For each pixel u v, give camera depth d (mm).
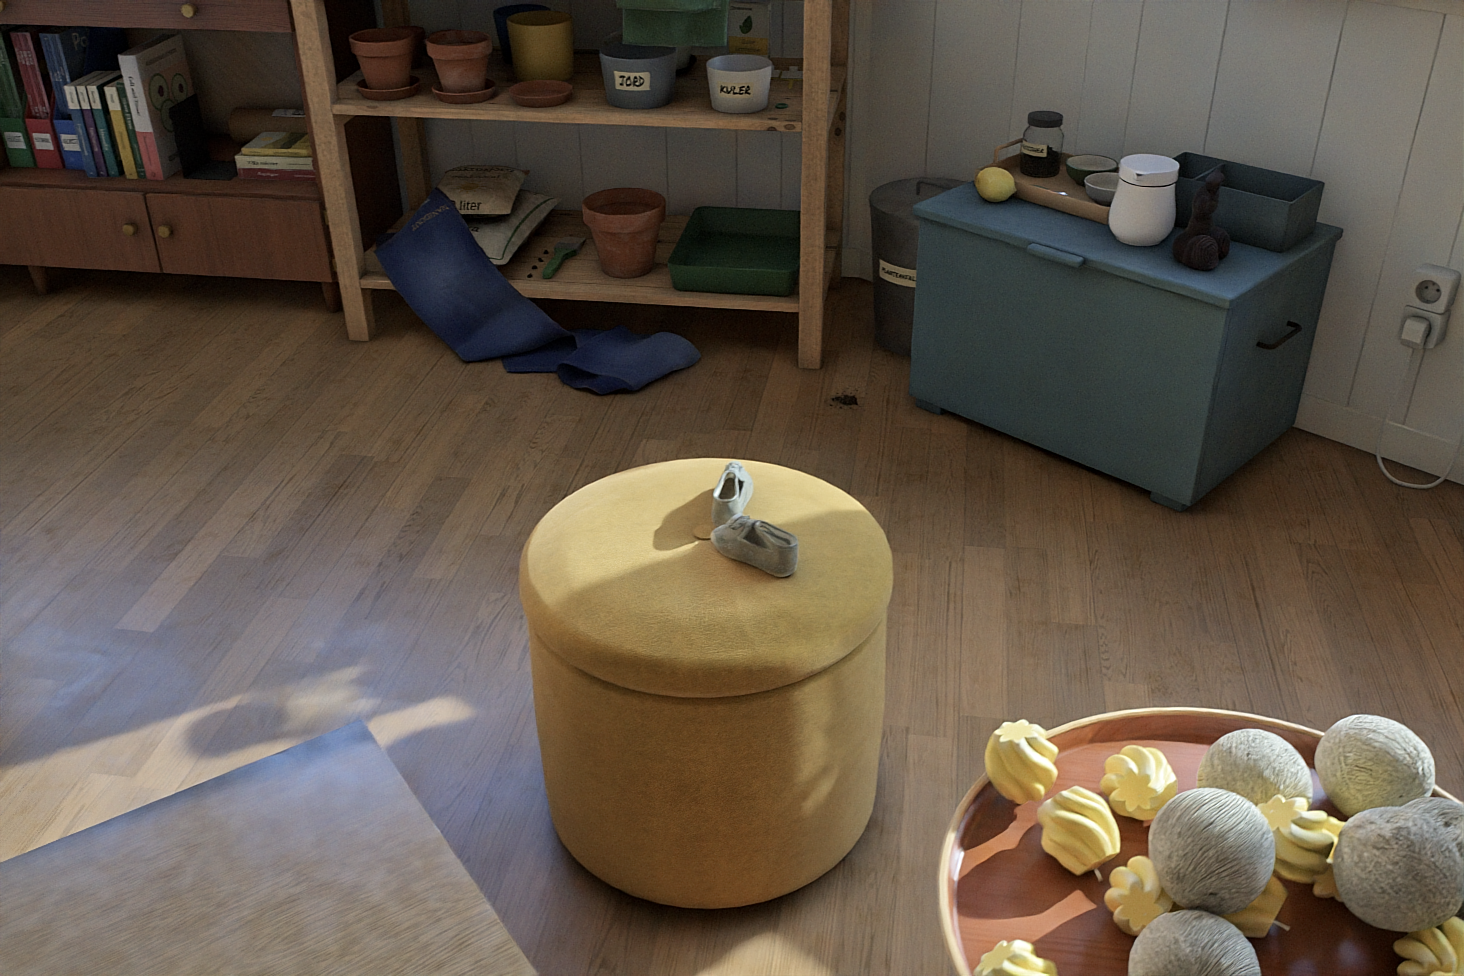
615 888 1630
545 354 2850
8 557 2234
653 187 3158
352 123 2960
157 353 2876
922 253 2487
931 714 1890
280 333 2954
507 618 2084
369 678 1965
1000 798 1140
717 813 1483
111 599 2134
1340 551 2219
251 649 2024
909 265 2718
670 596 1444
